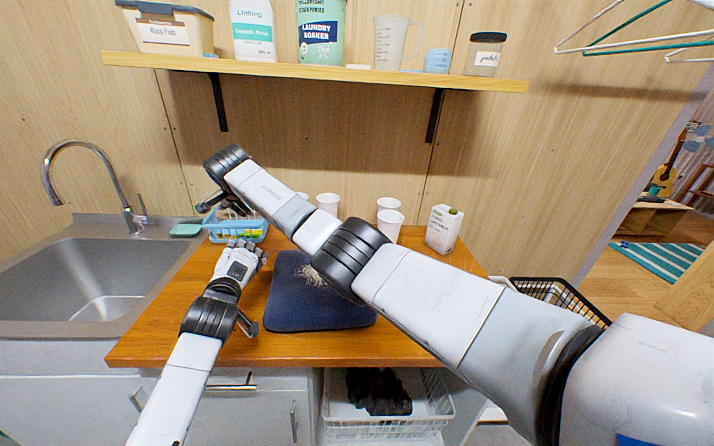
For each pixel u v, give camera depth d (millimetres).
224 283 473
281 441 826
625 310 1961
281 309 594
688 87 869
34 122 843
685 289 1839
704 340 132
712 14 771
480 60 665
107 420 795
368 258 317
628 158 987
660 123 926
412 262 256
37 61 762
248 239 891
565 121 909
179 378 341
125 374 685
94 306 997
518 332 167
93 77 788
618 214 1110
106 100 820
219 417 735
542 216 1102
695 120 3850
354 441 1048
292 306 601
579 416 121
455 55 797
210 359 370
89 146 767
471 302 198
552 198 1061
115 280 1014
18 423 783
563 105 882
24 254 829
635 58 820
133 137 878
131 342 557
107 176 942
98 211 1009
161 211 1020
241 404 705
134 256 970
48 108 825
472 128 908
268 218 430
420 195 1030
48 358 640
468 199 1047
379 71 601
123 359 526
